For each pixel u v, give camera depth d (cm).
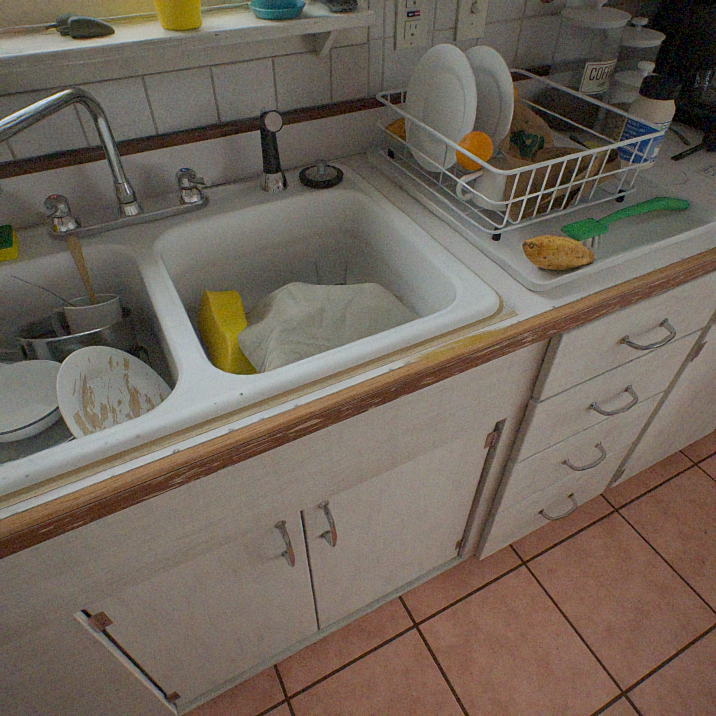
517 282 77.0
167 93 87.4
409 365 64.6
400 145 108.5
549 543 144.4
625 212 82.7
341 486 78.7
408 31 98.9
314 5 88.7
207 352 91.8
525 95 119.7
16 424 68.6
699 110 115.7
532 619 130.3
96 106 75.0
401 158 106.3
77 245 81.4
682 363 112.1
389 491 90.5
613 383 98.3
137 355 83.0
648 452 140.2
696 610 131.7
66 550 58.9
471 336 68.4
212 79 89.4
